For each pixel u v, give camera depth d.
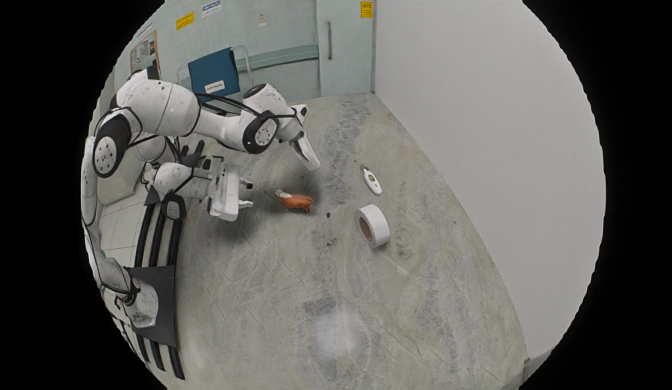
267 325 0.524
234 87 1.678
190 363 0.395
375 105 1.281
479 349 0.435
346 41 1.481
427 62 0.755
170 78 1.578
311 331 0.519
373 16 1.011
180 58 1.477
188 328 0.479
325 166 0.929
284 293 0.590
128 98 0.230
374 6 0.960
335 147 1.011
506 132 0.488
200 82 1.521
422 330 0.506
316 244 0.697
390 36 0.960
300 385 0.410
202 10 1.187
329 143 1.032
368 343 0.494
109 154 0.202
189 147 1.087
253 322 0.526
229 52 1.432
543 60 0.259
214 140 1.108
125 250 1.407
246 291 0.588
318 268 0.643
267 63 1.851
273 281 0.614
